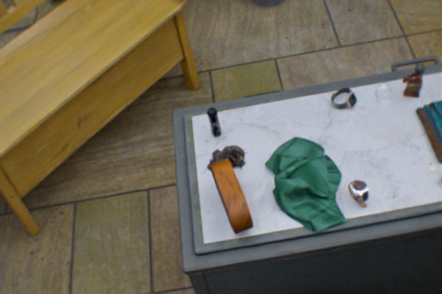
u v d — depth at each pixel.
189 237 1.611
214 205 1.639
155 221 2.329
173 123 1.875
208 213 1.626
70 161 2.581
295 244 1.552
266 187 1.651
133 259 2.238
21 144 2.126
